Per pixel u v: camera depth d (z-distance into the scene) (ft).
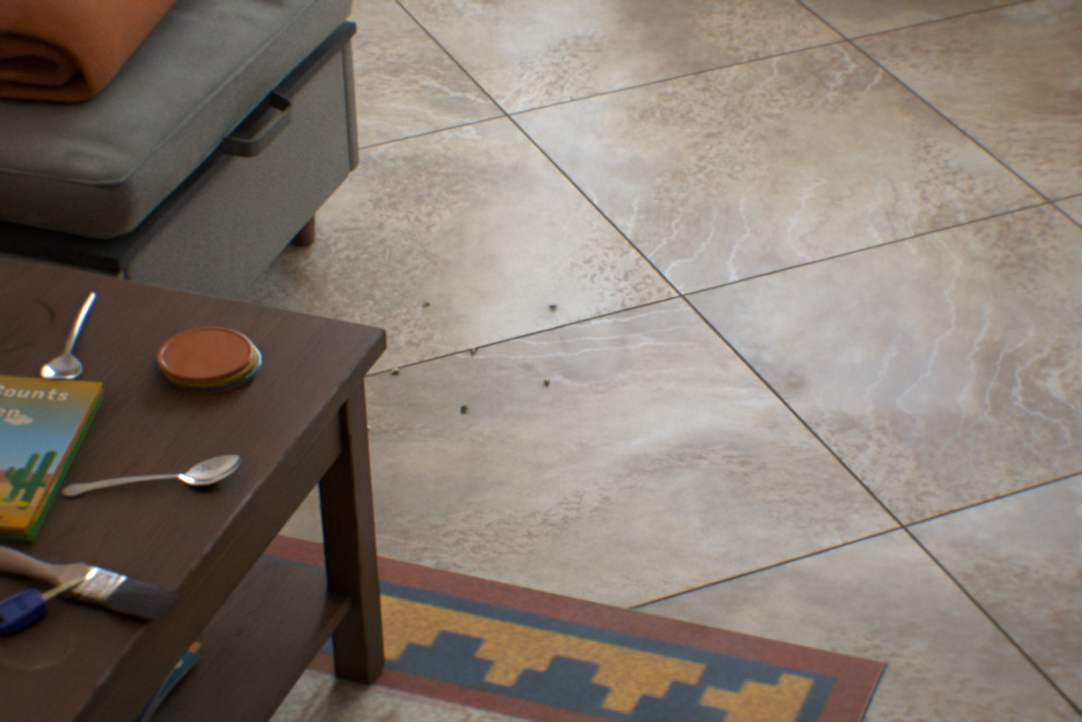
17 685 7.842
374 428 11.603
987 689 10.029
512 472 11.302
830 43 14.636
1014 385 11.759
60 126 10.874
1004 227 12.918
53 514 8.564
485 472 11.307
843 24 14.833
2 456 8.734
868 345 12.061
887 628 10.357
